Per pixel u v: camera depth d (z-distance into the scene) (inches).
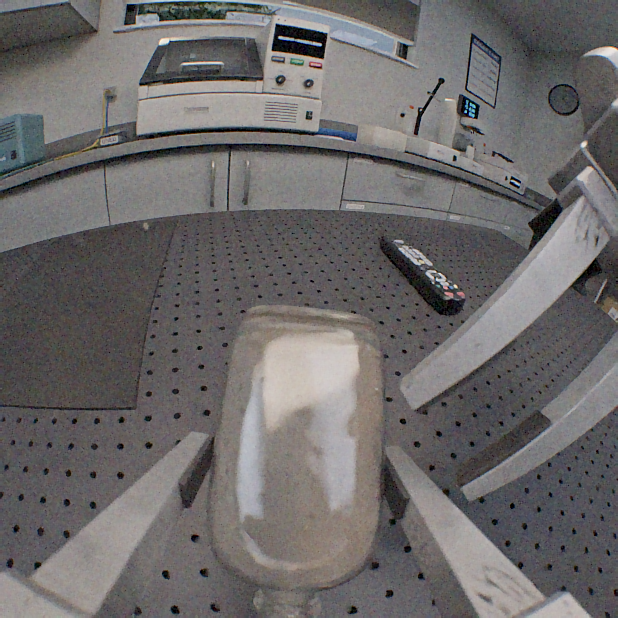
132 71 27.62
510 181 46.10
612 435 6.96
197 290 13.16
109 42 21.52
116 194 23.00
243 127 26.58
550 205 5.46
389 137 34.91
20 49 13.46
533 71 45.27
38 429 5.42
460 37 38.07
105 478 5.23
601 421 7.83
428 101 37.82
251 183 28.74
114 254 15.15
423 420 8.57
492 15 32.85
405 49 41.95
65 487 4.43
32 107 21.18
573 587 2.56
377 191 34.84
